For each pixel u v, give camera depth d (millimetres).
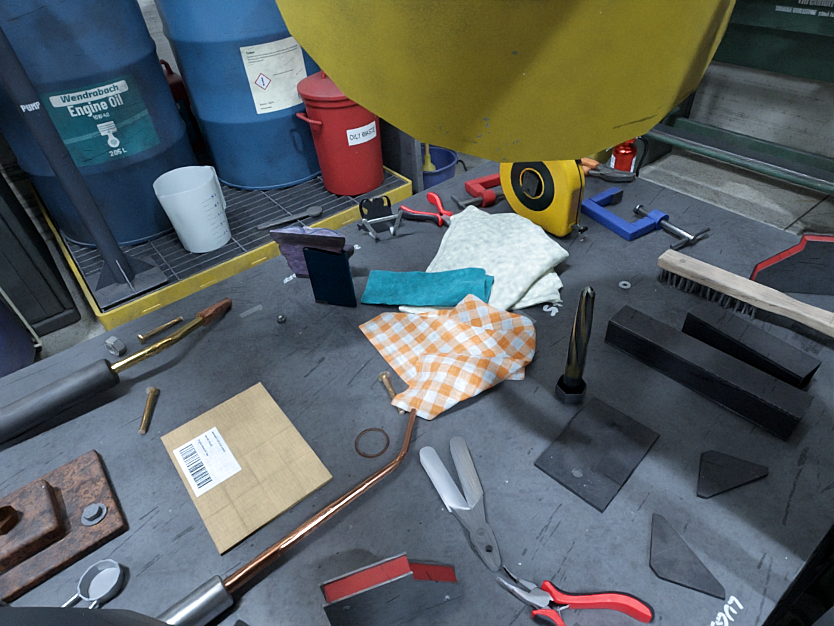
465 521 512
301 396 660
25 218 2247
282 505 544
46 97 1655
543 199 866
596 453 567
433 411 615
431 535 516
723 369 600
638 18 244
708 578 468
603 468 553
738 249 832
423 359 664
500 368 643
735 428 587
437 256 846
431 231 926
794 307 668
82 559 521
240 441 608
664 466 557
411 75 268
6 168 2421
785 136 2626
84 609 237
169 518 547
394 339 721
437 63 258
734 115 2763
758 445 570
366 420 625
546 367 671
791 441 571
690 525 509
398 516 533
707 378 605
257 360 712
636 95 285
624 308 686
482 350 678
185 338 755
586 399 629
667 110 315
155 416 650
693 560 480
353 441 604
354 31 266
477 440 595
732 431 584
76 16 1588
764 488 533
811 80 2446
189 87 2096
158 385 689
